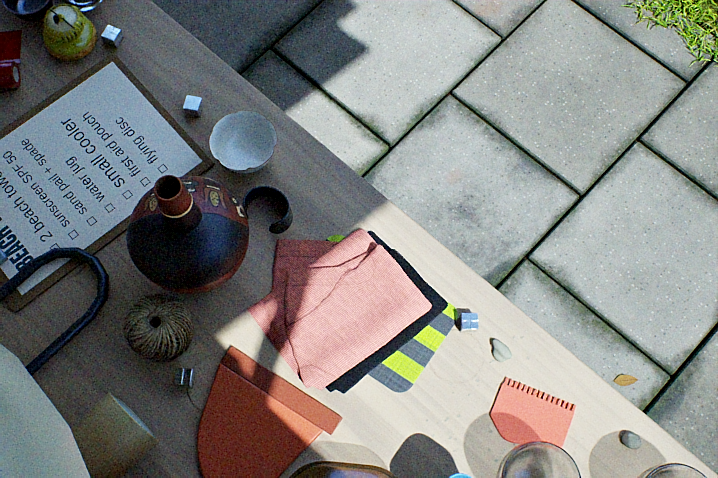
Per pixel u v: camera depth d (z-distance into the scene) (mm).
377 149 2193
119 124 1253
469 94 2240
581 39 2288
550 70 2260
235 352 1139
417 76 2258
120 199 1215
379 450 1102
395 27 2307
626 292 2062
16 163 1235
